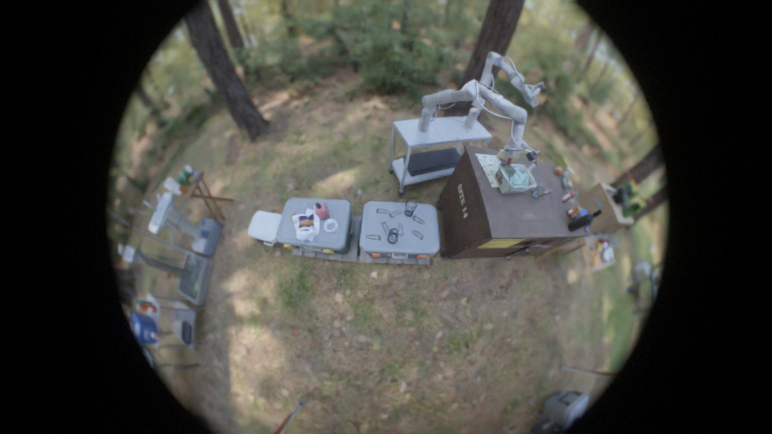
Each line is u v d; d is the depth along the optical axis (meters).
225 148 2.299
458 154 1.798
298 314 1.219
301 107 2.867
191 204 1.672
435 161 1.712
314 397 0.846
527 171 0.858
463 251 1.114
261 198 1.775
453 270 1.480
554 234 0.761
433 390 0.933
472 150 1.056
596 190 0.785
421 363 1.067
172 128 2.786
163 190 1.789
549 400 0.599
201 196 1.208
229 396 0.614
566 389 0.616
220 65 1.084
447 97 0.845
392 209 1.242
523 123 0.634
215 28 0.636
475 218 0.957
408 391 0.935
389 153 2.185
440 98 0.899
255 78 3.908
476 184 0.930
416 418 0.784
